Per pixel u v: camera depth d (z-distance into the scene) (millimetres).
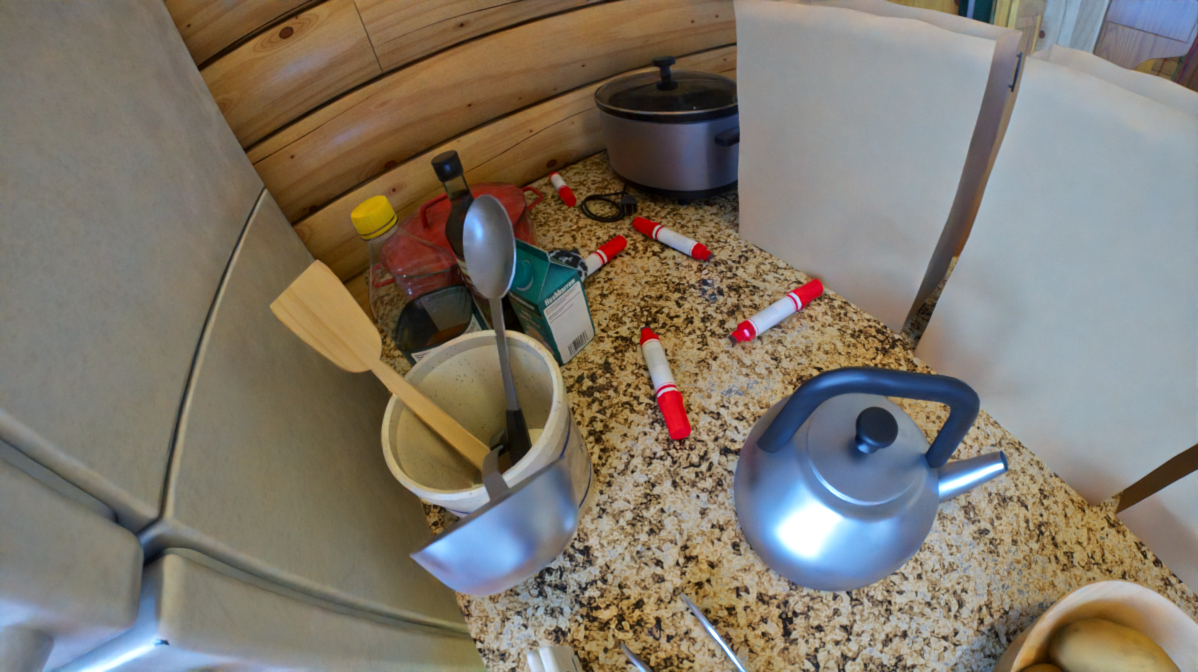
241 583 186
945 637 227
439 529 412
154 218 251
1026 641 149
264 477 275
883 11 363
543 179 928
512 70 754
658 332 542
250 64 497
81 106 166
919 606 255
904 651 234
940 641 227
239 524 216
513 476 264
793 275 561
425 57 679
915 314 464
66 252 141
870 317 480
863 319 481
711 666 276
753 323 487
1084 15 608
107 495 125
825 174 436
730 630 293
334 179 703
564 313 490
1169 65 1705
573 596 343
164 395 201
